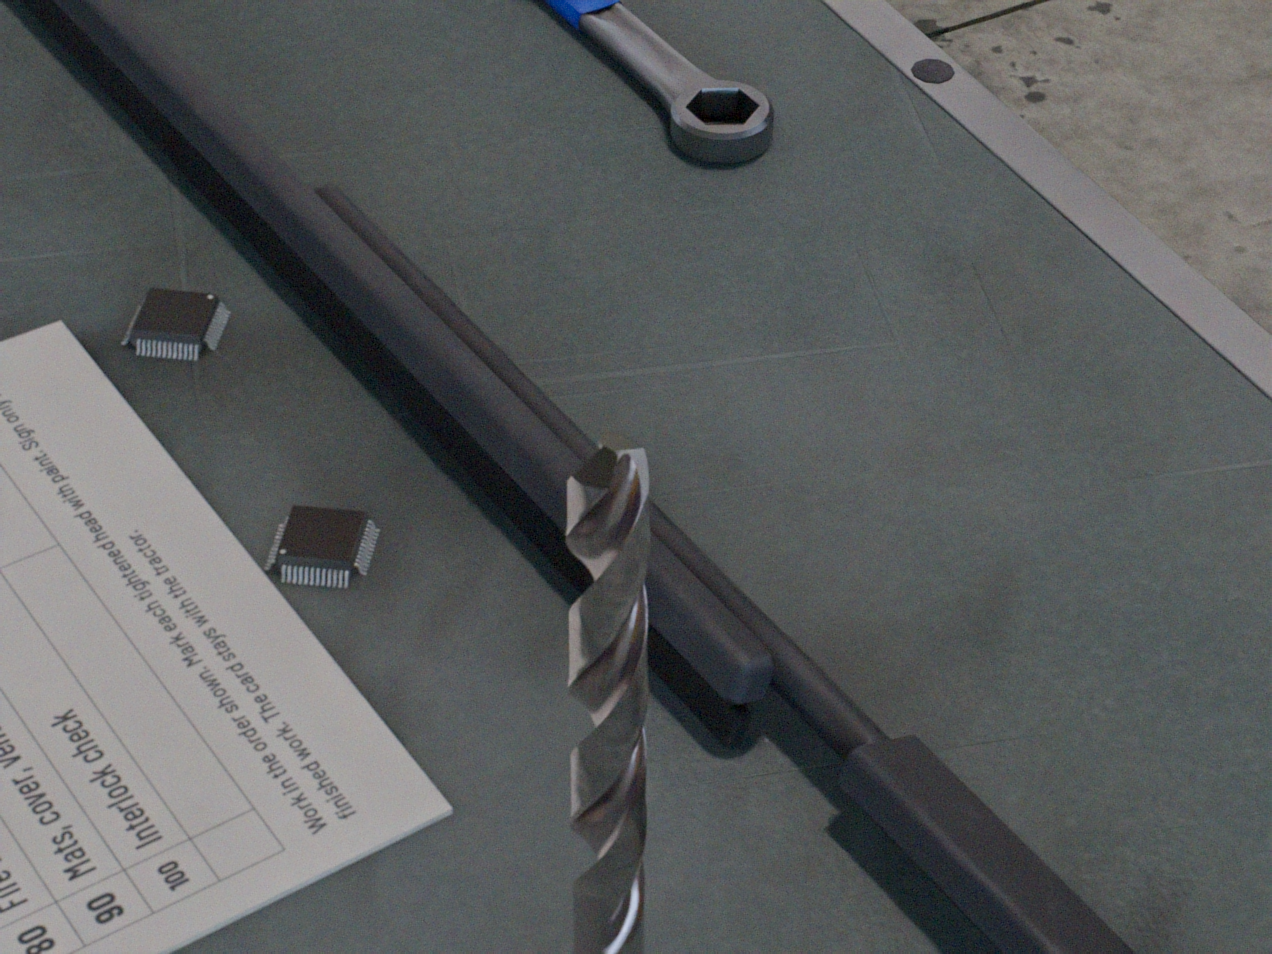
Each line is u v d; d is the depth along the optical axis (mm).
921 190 597
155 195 572
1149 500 526
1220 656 496
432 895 439
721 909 442
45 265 552
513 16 635
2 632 473
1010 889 430
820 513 516
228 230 566
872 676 485
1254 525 523
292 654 475
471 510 508
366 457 517
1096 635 497
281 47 618
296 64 613
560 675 478
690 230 579
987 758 472
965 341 558
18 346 531
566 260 568
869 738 455
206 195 569
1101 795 468
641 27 625
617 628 337
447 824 451
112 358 532
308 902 436
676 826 455
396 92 608
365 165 587
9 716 459
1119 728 480
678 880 446
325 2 633
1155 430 542
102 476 505
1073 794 467
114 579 485
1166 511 524
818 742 472
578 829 367
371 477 513
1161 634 499
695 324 555
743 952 436
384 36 625
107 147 584
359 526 496
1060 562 511
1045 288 574
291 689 469
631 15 629
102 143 585
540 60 623
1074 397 548
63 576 485
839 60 633
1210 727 482
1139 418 545
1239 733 482
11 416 515
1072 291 574
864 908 445
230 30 621
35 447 509
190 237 563
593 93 614
